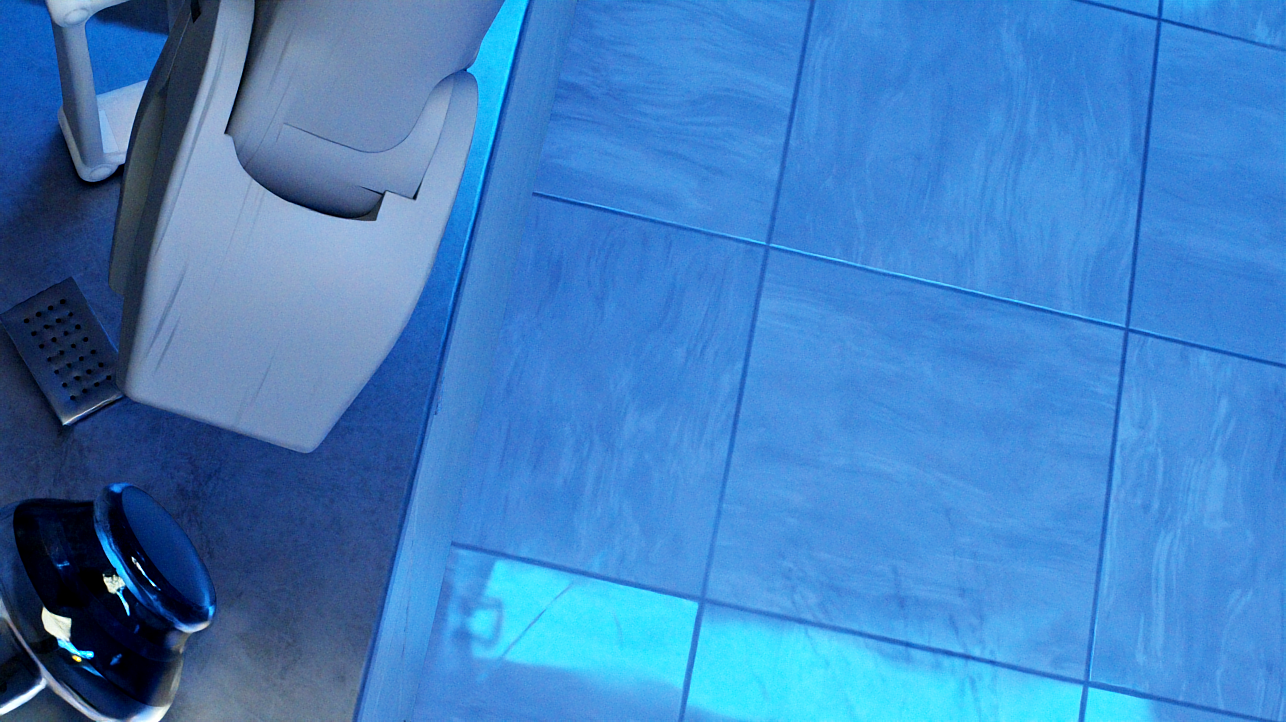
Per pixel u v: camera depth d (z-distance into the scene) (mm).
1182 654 1937
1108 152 2114
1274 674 1940
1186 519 1984
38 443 918
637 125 2068
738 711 1874
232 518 916
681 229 2034
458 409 1434
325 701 892
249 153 705
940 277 2045
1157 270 2074
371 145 709
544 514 1919
